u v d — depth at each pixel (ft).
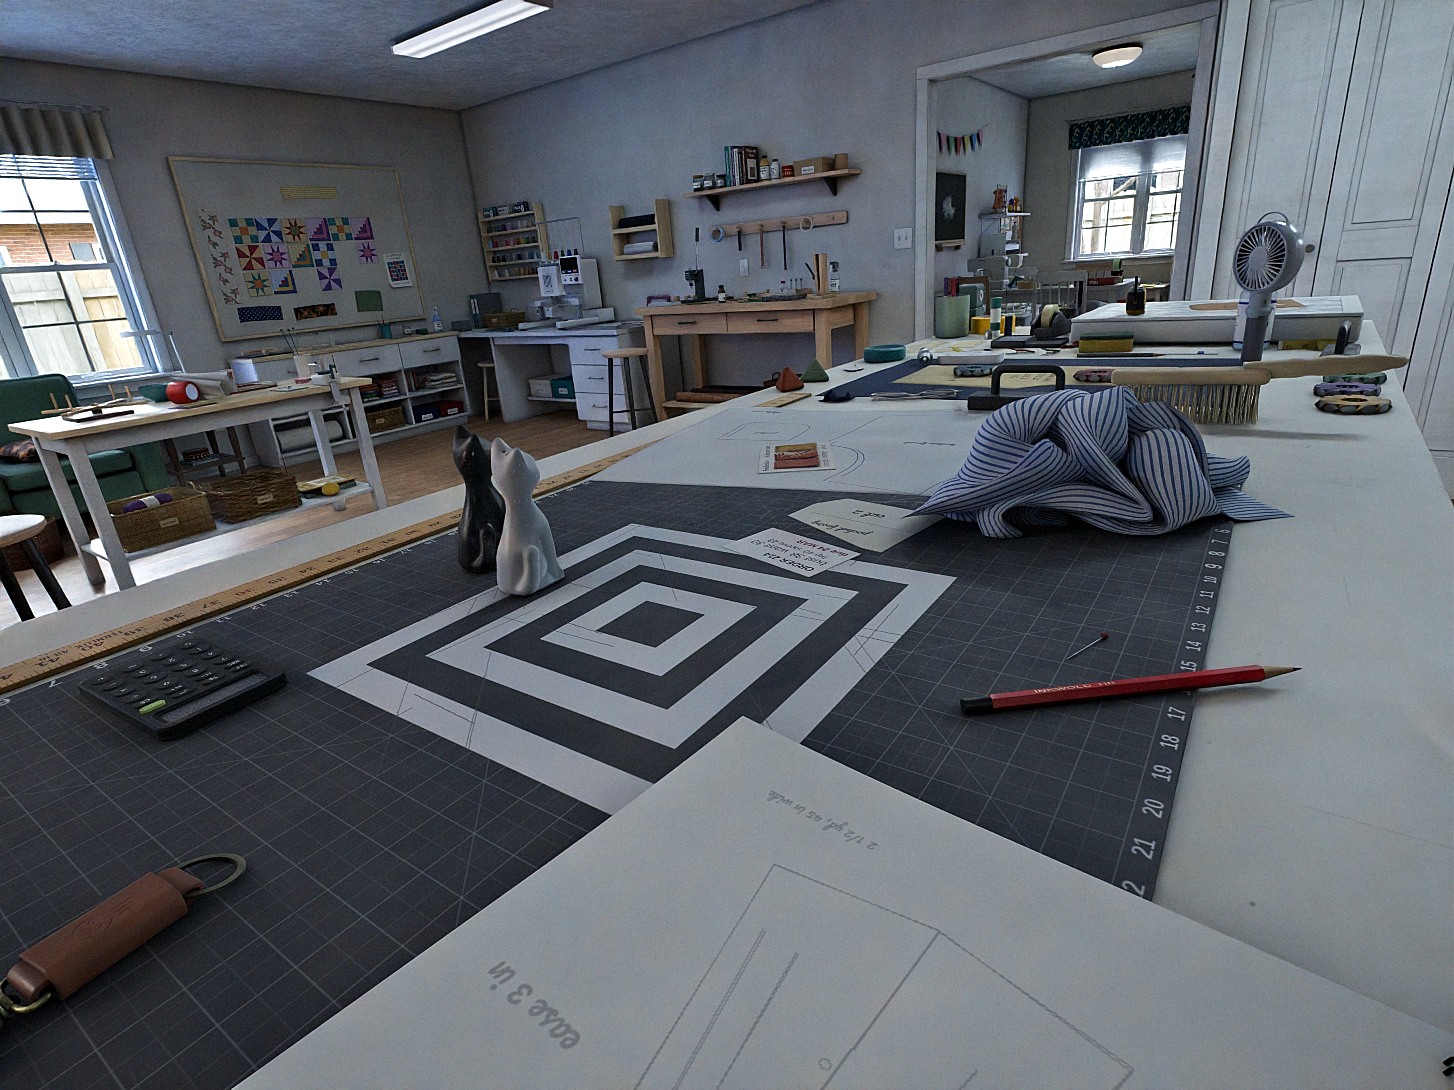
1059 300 19.705
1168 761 1.086
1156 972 0.729
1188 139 12.219
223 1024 0.807
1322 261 10.063
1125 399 2.020
